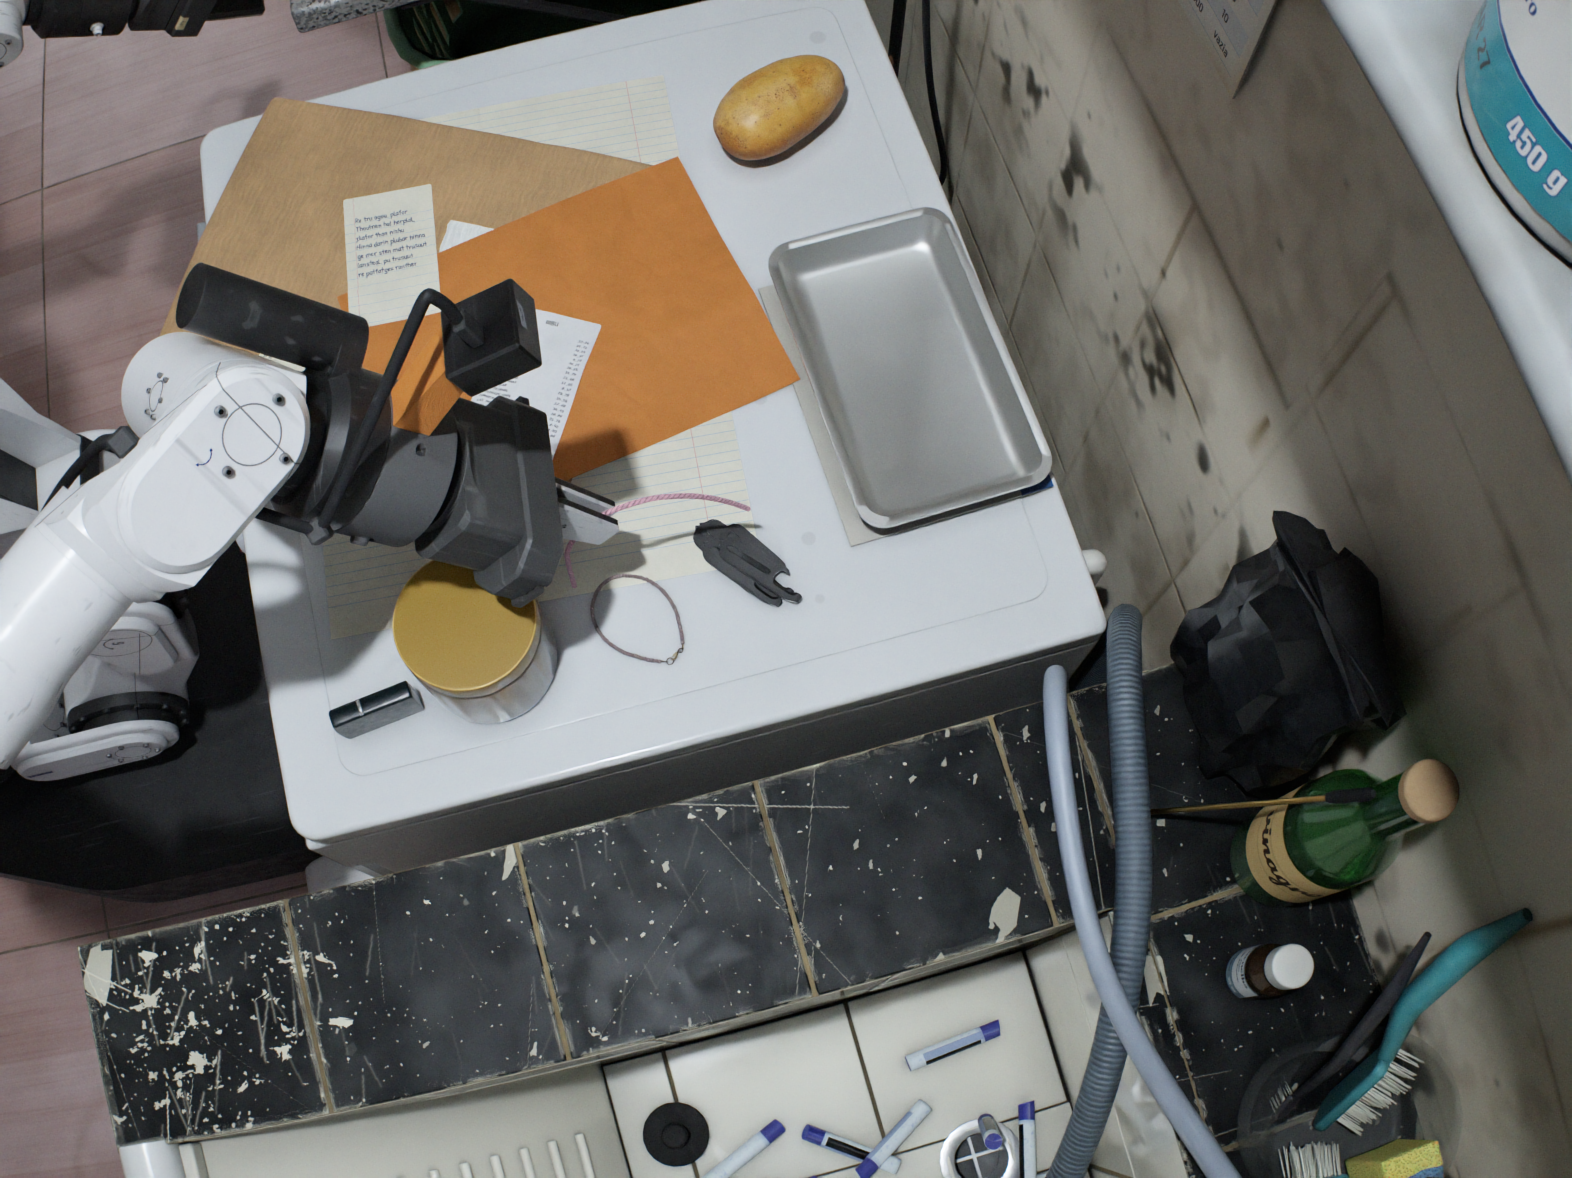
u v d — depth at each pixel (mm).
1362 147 624
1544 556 565
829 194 1058
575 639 946
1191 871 851
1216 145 776
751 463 986
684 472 984
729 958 838
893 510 967
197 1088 811
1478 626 633
